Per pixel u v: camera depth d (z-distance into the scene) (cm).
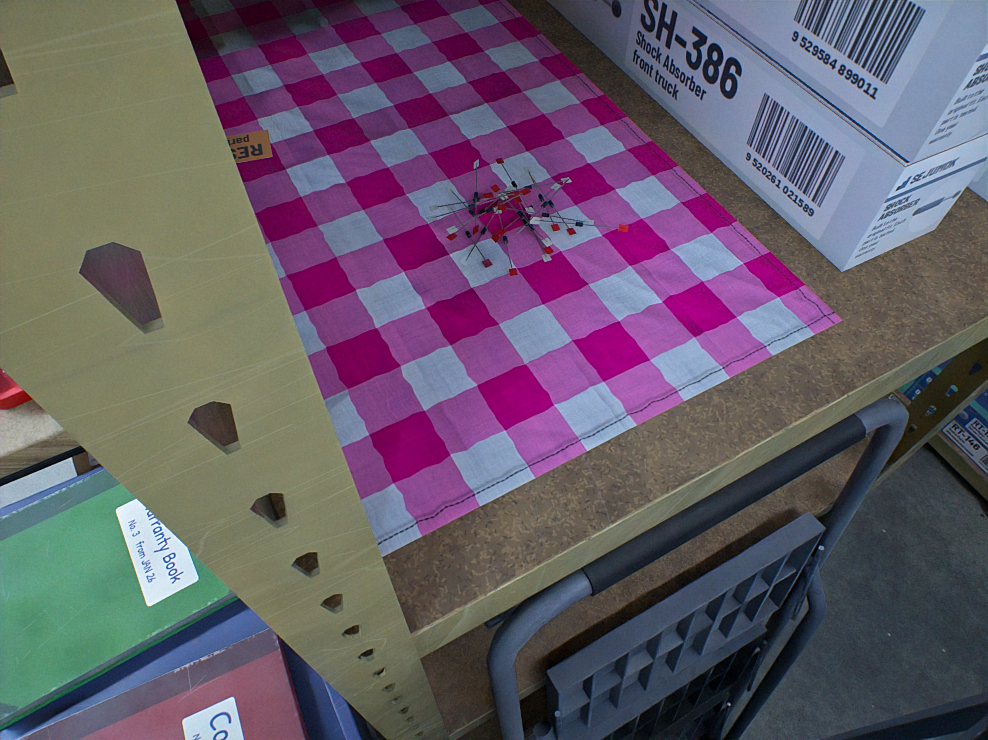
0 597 66.4
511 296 41.5
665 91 51.3
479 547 32.8
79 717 61.0
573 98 52.9
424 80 54.1
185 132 8.0
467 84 53.8
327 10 59.8
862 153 38.2
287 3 60.4
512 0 61.1
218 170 8.5
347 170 48.0
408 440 36.0
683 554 71.6
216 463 13.1
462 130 50.6
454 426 36.5
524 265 43.0
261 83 53.7
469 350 39.3
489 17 59.4
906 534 166.8
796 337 40.0
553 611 48.7
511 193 46.5
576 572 49.6
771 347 39.5
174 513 13.6
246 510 14.9
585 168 48.3
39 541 69.6
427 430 36.3
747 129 45.4
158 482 12.6
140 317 20.3
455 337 39.8
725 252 43.8
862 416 57.0
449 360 38.9
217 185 8.7
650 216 45.6
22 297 8.5
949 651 151.6
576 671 63.2
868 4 34.6
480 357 39.0
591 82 54.1
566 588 48.9
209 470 13.1
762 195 46.5
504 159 48.7
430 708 44.5
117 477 12.0
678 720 102.1
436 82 53.9
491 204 45.7
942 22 31.8
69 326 9.2
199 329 10.4
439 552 32.7
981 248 44.2
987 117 36.2
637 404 37.3
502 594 32.8
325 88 53.4
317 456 14.7
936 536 166.6
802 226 44.4
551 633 67.0
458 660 65.6
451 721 62.6
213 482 13.5
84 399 10.3
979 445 165.8
